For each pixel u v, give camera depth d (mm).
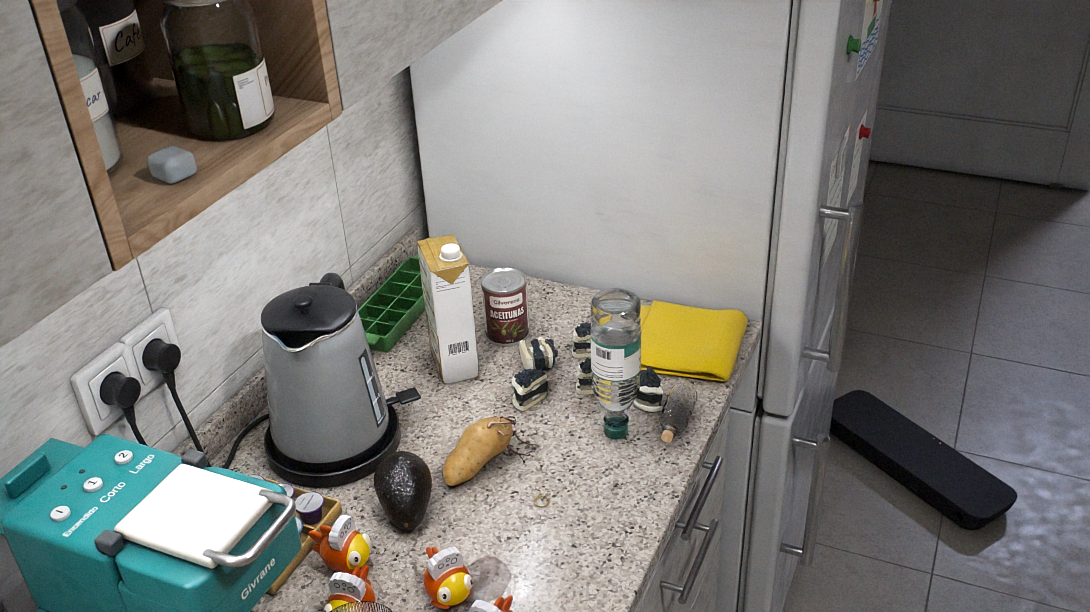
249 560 913
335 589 1159
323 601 1214
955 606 2304
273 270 1494
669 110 1544
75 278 732
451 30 1154
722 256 1639
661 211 1640
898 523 2514
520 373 1485
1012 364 3012
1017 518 2514
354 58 993
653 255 1690
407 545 1283
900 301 3298
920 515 2534
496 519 1314
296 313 1309
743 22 1431
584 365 1489
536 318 1681
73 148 709
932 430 2788
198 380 1390
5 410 1110
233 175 865
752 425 1799
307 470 1373
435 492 1358
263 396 1505
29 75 665
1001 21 3663
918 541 2465
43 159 688
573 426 1457
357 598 1155
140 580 935
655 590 1495
